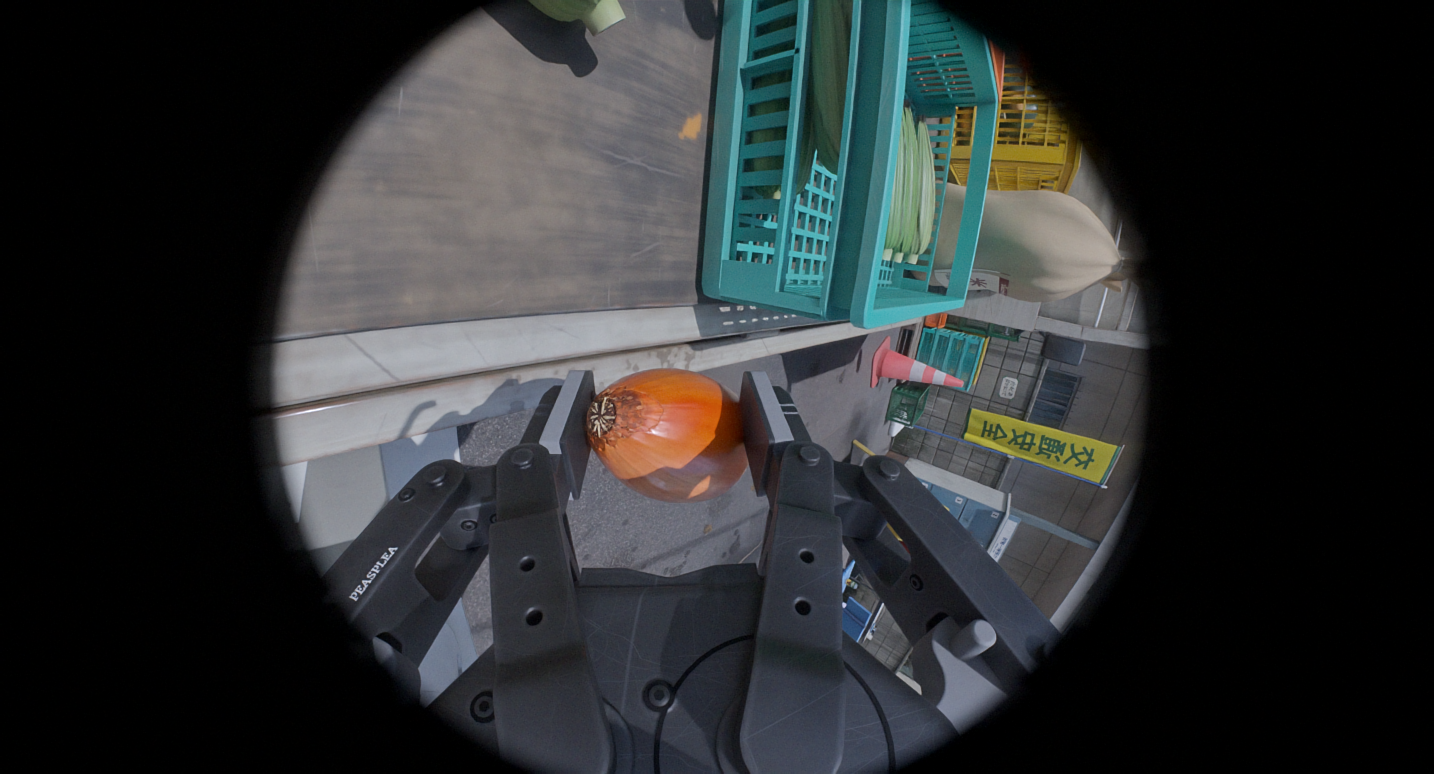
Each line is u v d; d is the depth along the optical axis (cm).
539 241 20.5
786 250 25.3
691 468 10.5
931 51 38.0
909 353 328.8
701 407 10.7
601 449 9.8
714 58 25.0
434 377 19.0
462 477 7.1
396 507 6.2
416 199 15.2
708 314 34.5
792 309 25.5
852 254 22.2
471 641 29.0
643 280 27.0
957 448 411.3
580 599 5.4
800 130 22.6
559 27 16.8
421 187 15.2
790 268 38.4
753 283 26.9
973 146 50.5
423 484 6.8
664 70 22.5
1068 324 86.1
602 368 30.3
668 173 25.6
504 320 21.1
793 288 34.8
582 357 29.7
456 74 14.3
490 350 21.0
